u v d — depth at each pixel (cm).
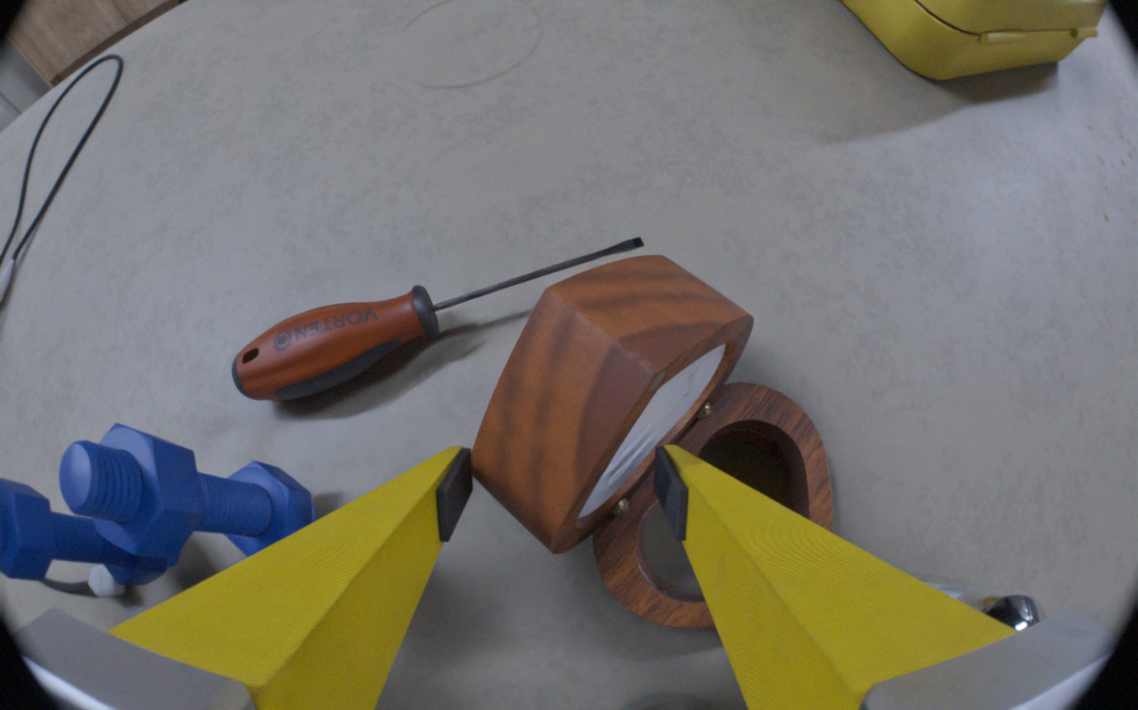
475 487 17.2
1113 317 17.4
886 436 16.9
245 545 13.9
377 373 18.7
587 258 18.2
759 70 22.6
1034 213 19.5
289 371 16.5
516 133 21.9
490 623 15.7
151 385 19.1
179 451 10.1
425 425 18.0
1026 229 19.2
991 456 16.1
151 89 26.2
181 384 19.0
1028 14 17.1
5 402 19.4
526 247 20.0
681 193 20.4
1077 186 20.0
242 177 22.4
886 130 21.2
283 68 24.9
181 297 20.4
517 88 22.8
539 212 20.5
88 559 11.8
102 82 27.8
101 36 129.8
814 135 21.2
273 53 25.5
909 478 16.3
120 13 126.4
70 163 24.8
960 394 17.1
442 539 10.7
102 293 21.0
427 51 24.1
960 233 19.3
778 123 21.5
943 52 19.8
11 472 17.9
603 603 15.8
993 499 15.6
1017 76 22.7
